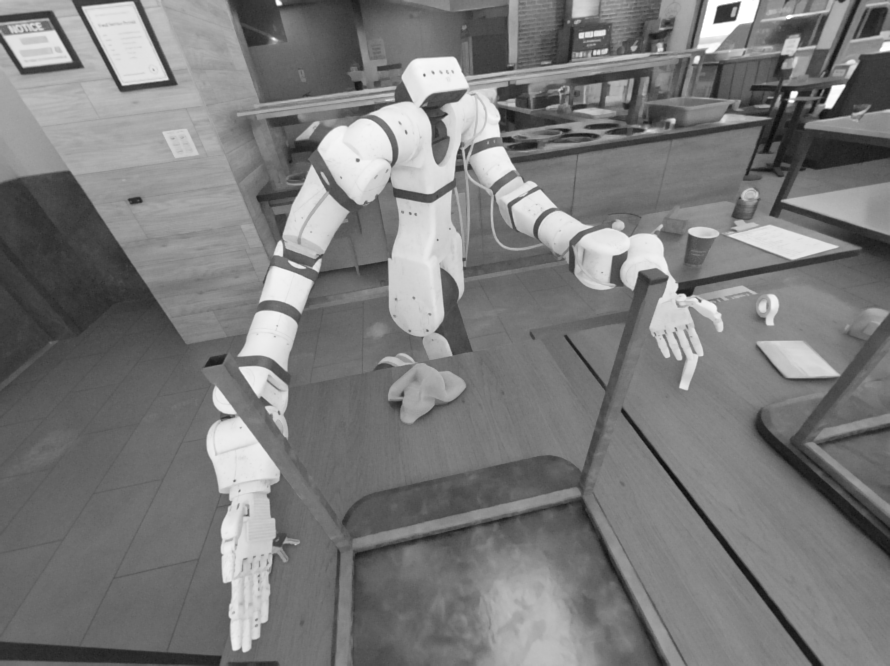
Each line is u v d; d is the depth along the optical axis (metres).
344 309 2.722
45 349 2.690
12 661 0.508
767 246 1.373
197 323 2.479
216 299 2.406
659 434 0.732
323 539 0.629
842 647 0.462
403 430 0.802
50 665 0.567
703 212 1.704
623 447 0.713
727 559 0.545
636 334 0.392
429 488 0.653
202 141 1.903
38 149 2.521
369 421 0.833
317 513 0.486
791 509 0.596
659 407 0.785
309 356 2.300
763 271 1.282
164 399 2.110
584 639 0.465
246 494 0.520
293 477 0.432
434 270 0.900
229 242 2.215
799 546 0.553
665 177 2.698
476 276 2.928
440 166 0.821
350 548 0.561
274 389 0.636
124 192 1.971
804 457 0.632
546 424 0.776
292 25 7.749
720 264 1.310
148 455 1.787
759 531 0.575
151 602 1.261
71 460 1.811
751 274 1.280
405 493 0.650
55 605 1.284
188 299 2.372
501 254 2.822
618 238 0.681
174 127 1.849
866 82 3.672
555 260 2.985
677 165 2.661
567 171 2.544
